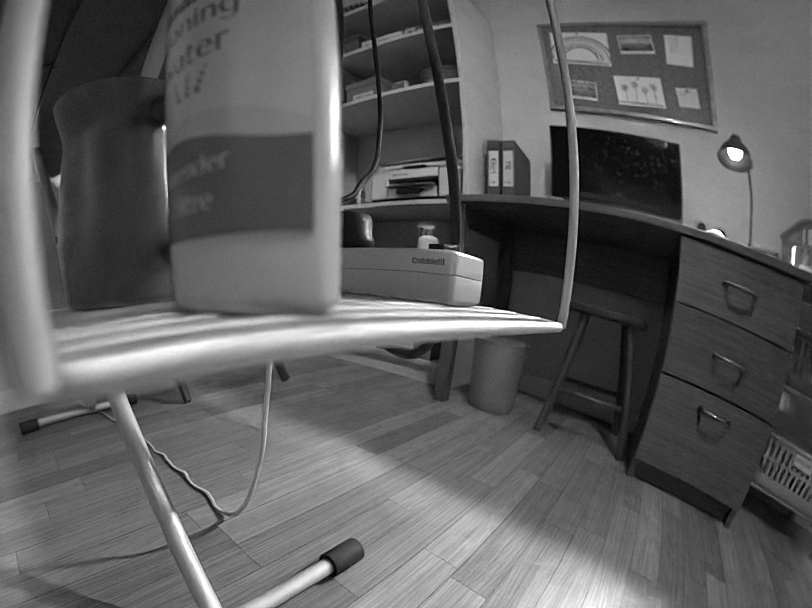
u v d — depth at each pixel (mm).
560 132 763
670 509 640
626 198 706
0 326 1152
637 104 485
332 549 557
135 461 488
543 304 1274
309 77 68
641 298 887
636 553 529
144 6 245
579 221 754
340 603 509
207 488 787
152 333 82
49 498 754
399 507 714
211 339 70
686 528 565
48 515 698
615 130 643
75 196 153
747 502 609
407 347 1534
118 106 129
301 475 830
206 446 967
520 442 987
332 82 72
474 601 492
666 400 640
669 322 598
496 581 522
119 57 375
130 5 237
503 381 1125
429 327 110
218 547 622
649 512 640
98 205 154
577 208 182
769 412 361
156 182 159
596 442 1002
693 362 541
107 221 158
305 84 69
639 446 741
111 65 396
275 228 91
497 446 961
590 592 470
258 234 93
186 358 66
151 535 649
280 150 80
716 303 427
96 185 149
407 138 1410
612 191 736
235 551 613
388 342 100
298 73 67
